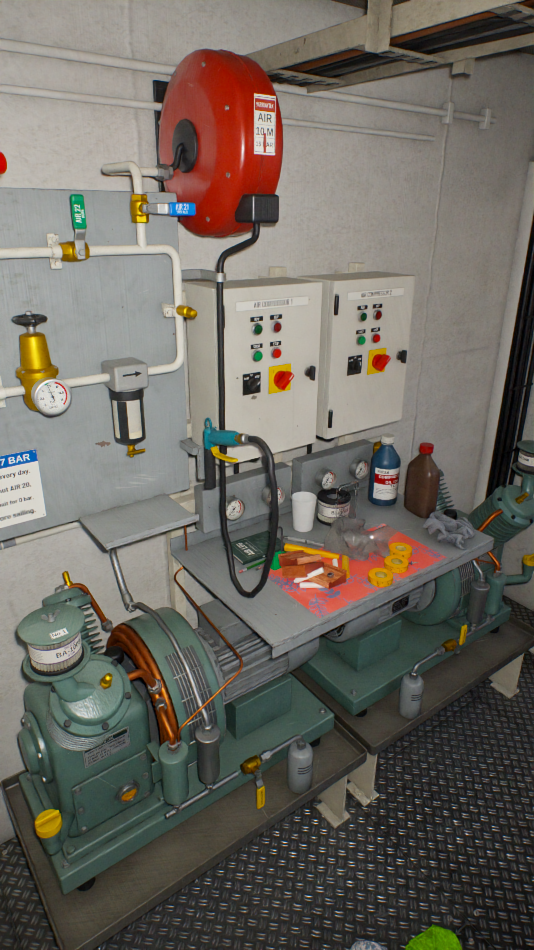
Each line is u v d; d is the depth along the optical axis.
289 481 1.766
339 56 1.275
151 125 1.401
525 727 2.249
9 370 1.113
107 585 1.743
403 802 1.957
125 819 1.472
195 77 1.177
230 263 1.642
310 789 1.656
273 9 1.484
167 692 1.407
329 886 1.711
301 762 1.628
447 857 1.792
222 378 1.297
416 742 2.180
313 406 1.587
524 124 2.169
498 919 1.636
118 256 1.164
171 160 1.312
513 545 2.920
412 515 1.862
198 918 1.630
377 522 1.817
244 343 1.391
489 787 2.012
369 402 1.712
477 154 2.076
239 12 1.437
